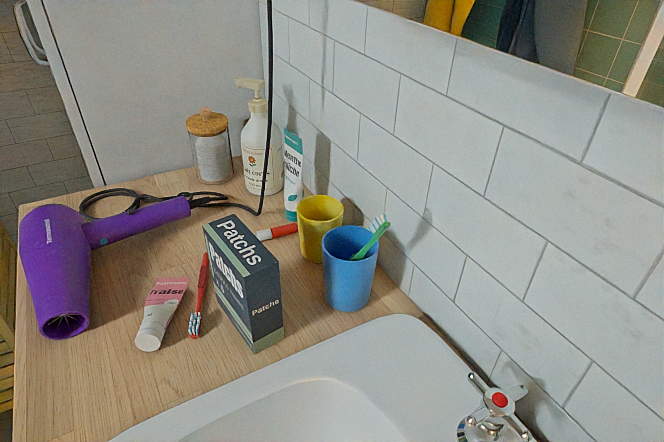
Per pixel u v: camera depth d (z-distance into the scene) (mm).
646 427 335
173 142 832
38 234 560
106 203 754
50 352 511
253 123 717
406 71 467
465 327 503
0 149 1254
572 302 363
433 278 532
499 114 375
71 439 431
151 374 491
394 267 609
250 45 804
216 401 446
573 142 322
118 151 790
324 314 567
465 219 451
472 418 365
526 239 387
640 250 301
